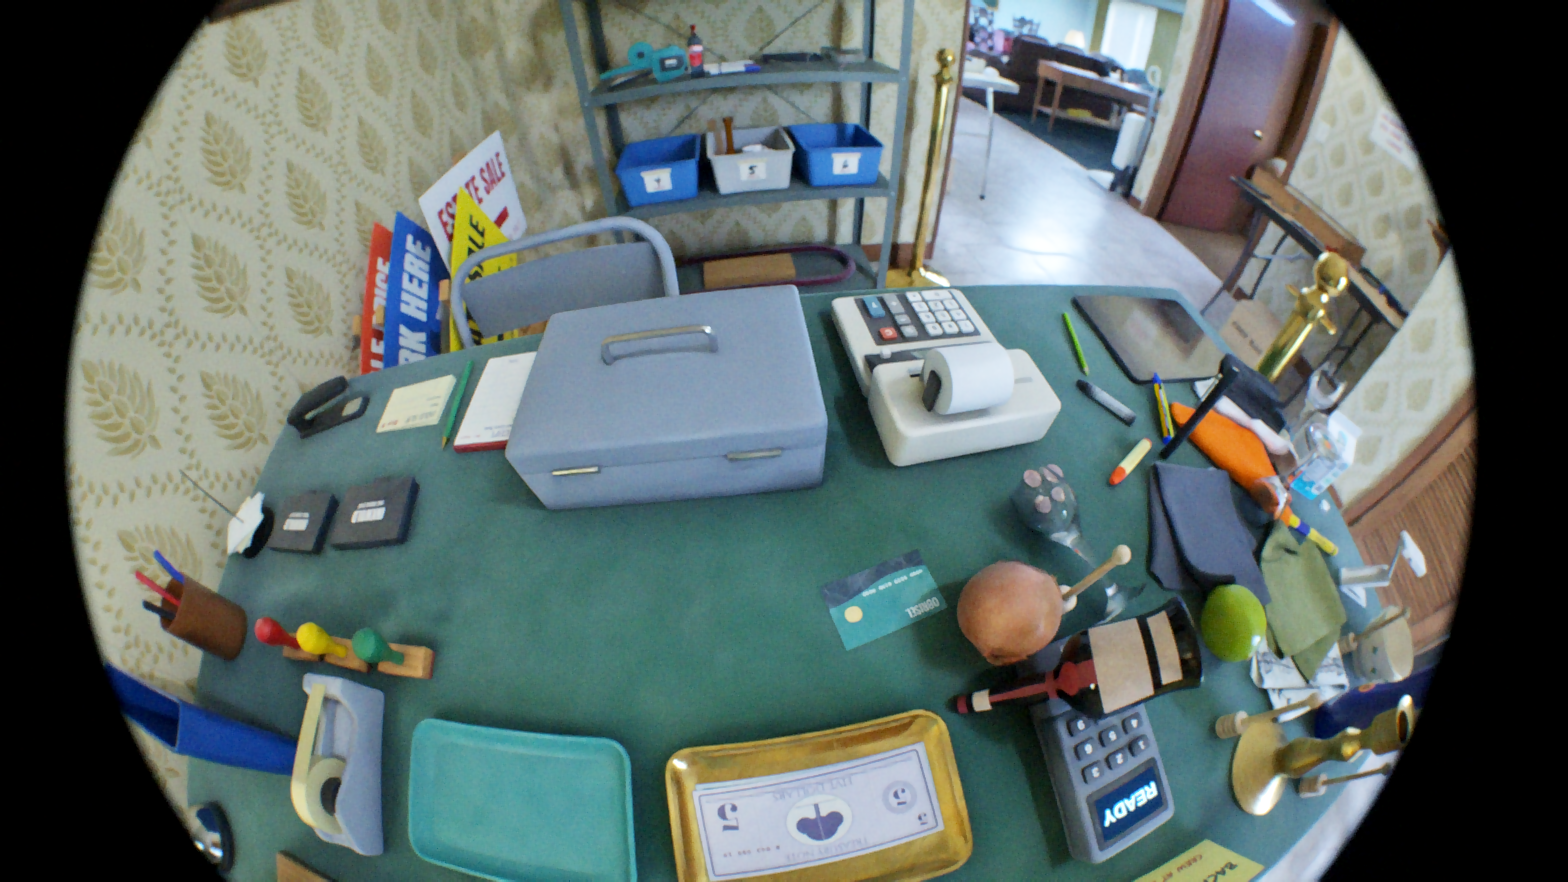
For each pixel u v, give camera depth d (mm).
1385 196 674
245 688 249
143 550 209
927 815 232
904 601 334
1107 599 316
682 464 352
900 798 241
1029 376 402
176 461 284
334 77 494
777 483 386
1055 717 243
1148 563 330
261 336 453
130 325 196
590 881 204
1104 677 203
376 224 679
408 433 461
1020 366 410
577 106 1257
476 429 446
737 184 1297
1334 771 149
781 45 1196
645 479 364
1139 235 2263
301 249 526
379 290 709
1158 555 325
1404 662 144
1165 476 366
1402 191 561
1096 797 200
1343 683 190
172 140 189
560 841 223
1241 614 235
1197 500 353
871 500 390
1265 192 1208
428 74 816
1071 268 1947
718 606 339
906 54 976
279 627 256
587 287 738
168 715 159
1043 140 3444
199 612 226
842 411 452
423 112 838
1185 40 1487
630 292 756
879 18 1129
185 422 304
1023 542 356
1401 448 647
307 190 513
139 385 220
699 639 323
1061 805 220
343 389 453
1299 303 431
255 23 242
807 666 309
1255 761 188
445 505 399
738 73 1026
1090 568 335
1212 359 482
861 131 1384
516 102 1189
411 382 517
